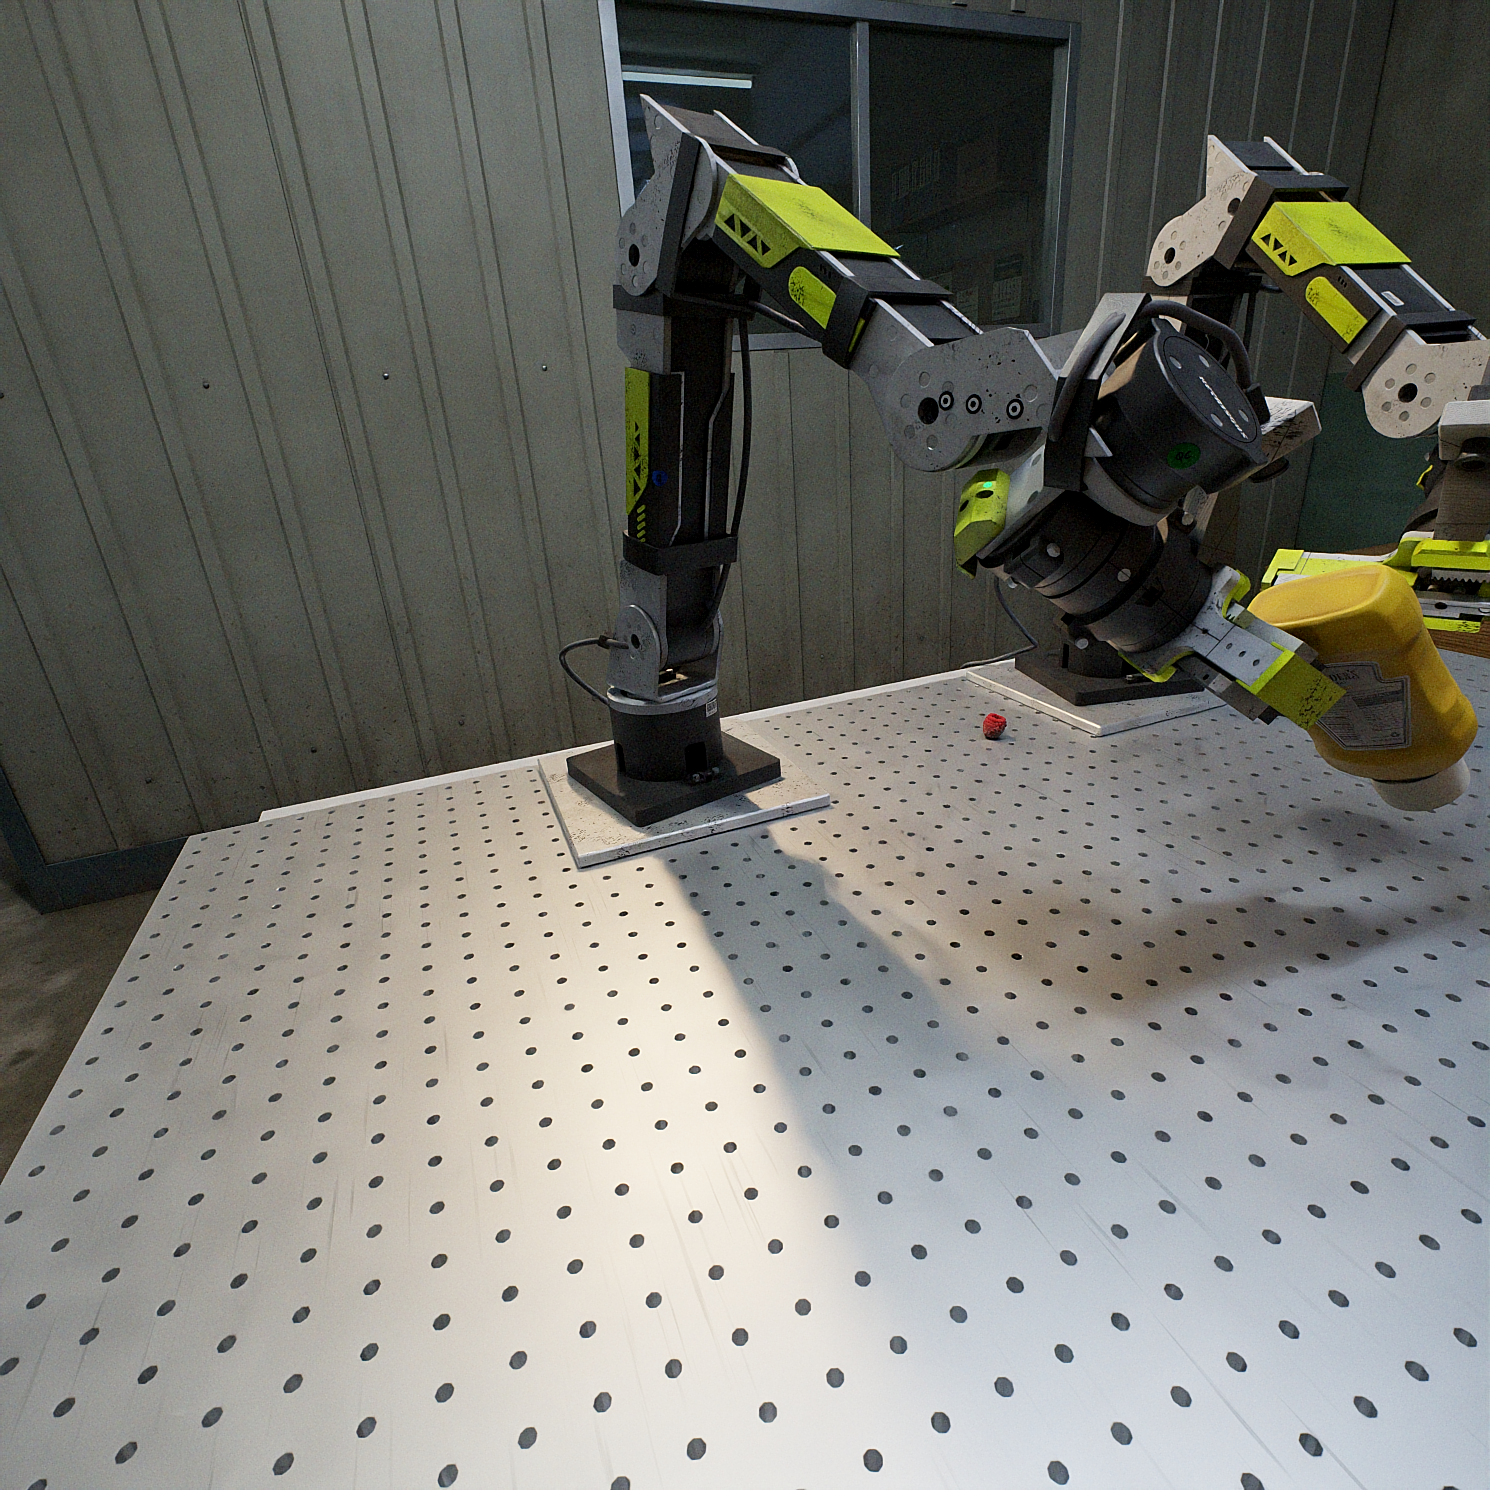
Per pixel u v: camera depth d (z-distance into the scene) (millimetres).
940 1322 288
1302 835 575
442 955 511
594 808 667
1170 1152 346
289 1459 266
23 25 1540
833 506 2488
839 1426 261
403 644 2149
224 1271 324
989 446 383
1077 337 382
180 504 1876
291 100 1717
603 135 1947
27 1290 322
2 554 1780
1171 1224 316
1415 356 506
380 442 1984
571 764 720
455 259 1918
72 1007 1686
